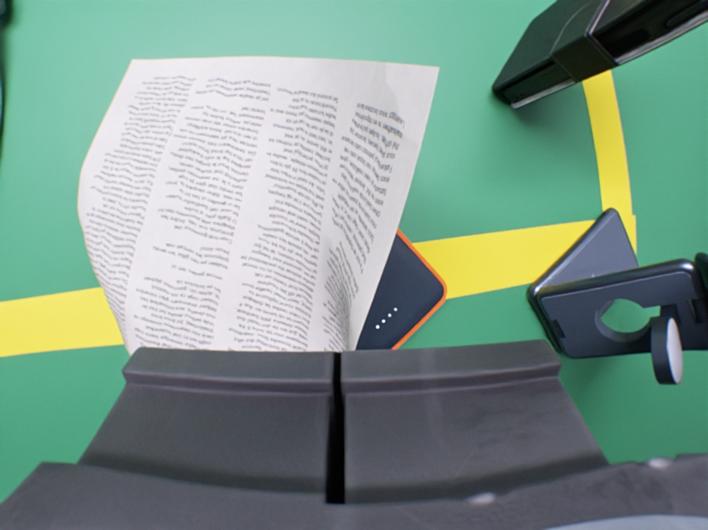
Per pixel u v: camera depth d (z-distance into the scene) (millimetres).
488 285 233
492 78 217
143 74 177
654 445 293
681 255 266
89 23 172
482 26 212
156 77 175
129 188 166
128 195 166
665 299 158
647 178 249
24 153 176
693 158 256
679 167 254
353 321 113
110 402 203
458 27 210
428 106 82
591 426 270
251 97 163
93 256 166
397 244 189
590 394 263
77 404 199
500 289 235
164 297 168
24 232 181
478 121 219
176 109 169
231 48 191
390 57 206
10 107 171
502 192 227
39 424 196
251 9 189
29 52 169
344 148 130
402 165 93
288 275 175
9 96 170
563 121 229
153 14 179
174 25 182
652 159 248
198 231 171
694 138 254
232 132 166
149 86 175
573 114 230
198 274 173
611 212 234
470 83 215
